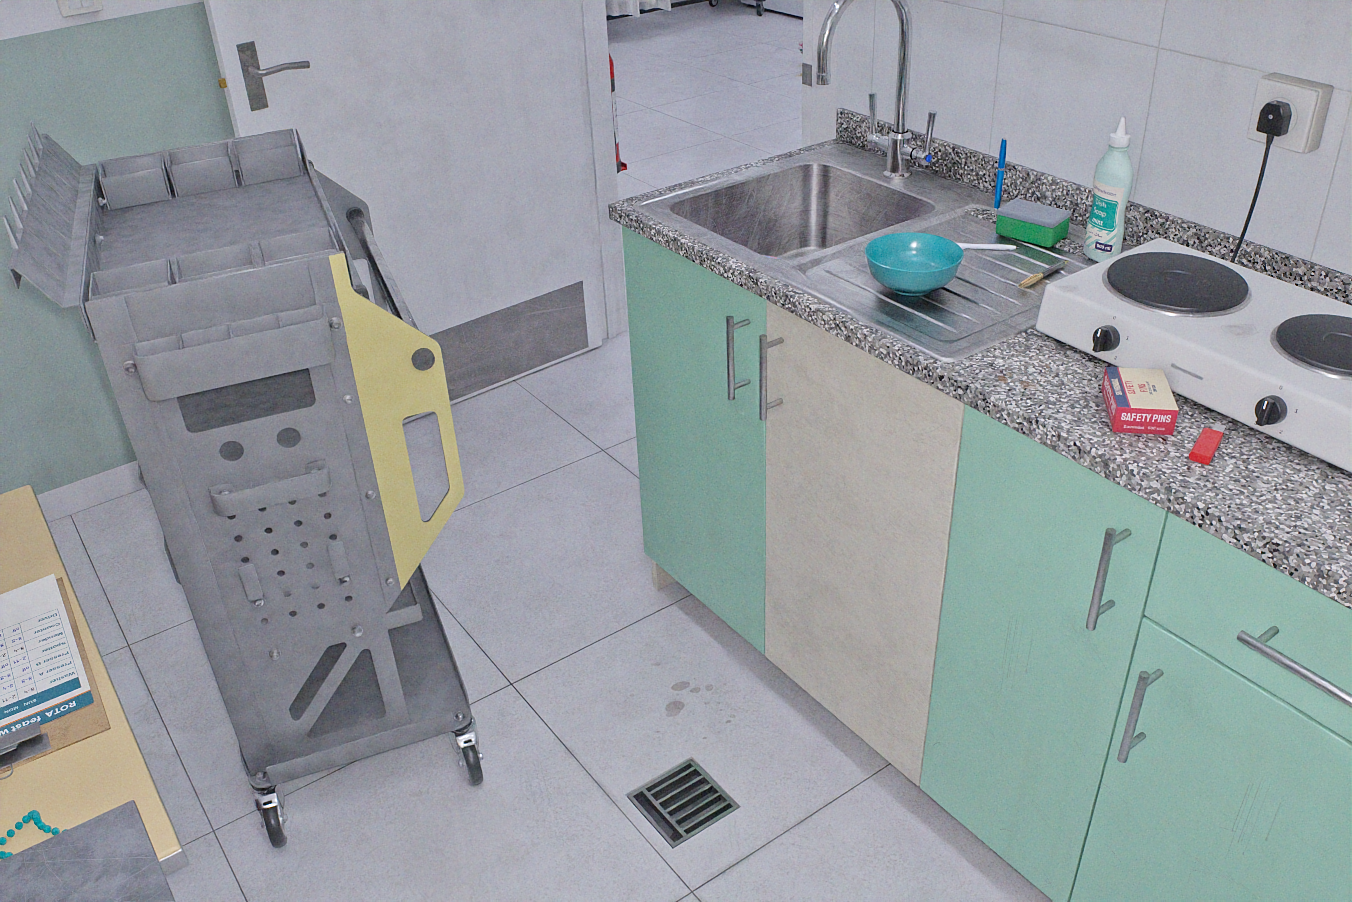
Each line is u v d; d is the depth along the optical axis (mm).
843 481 1792
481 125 2940
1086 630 1465
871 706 1952
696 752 2143
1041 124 1897
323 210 1851
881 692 1911
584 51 3089
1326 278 1568
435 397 1742
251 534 1742
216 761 2167
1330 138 1510
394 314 1817
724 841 1970
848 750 2130
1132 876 1552
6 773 1182
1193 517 1238
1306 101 1476
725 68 6164
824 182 2190
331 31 2595
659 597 2521
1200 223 1719
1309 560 1138
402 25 2696
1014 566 1536
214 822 2043
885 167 2138
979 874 1888
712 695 2265
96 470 2874
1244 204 1649
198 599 1758
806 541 1939
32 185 1696
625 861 1944
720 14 7274
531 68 2962
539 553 2671
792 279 1735
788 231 2221
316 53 2595
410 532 1845
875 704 1939
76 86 2473
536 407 3230
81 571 2681
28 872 931
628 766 2121
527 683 2314
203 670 2381
